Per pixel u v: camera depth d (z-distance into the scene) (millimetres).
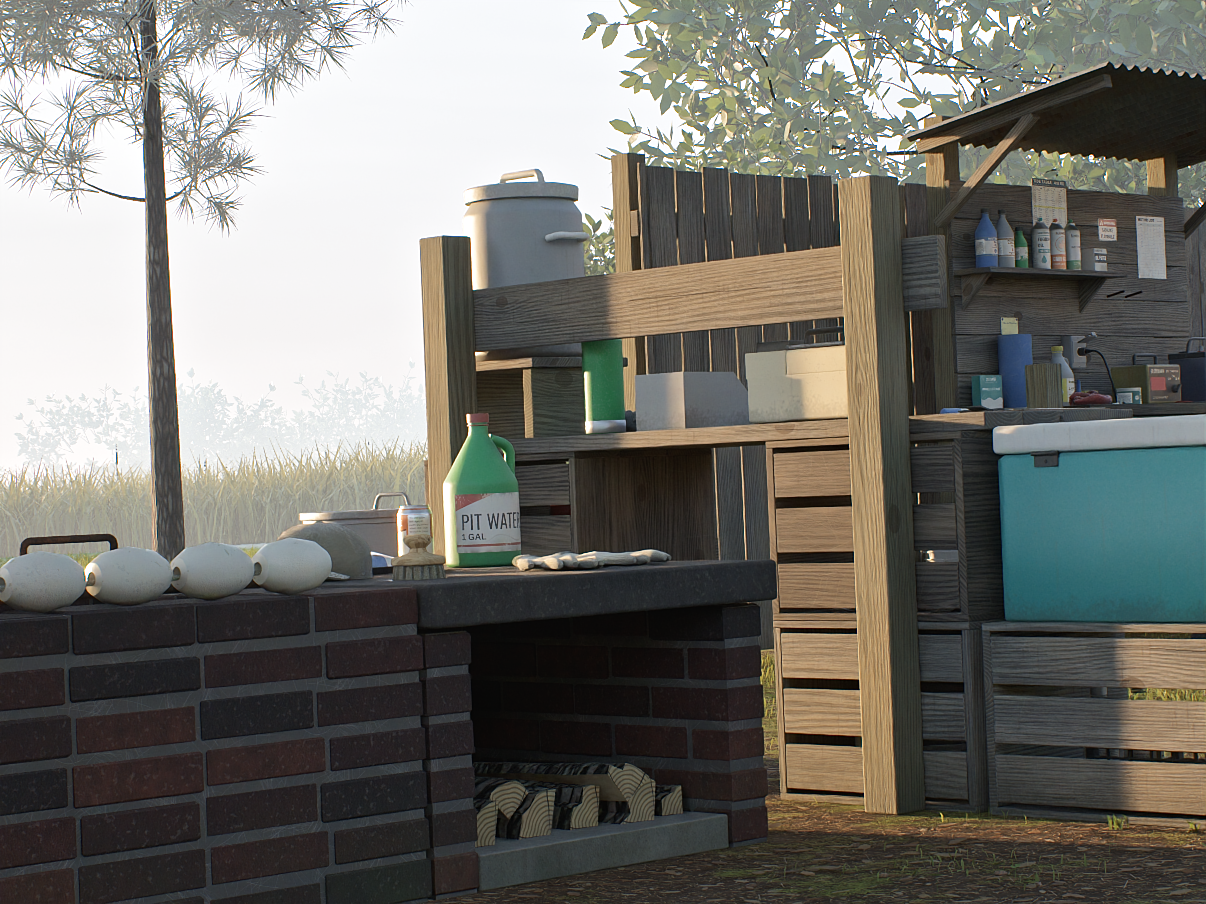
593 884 4545
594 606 4673
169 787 4089
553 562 4808
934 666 5335
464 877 4481
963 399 10188
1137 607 5055
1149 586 5035
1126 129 10655
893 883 4419
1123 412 5615
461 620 4465
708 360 9837
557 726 5241
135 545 39719
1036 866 4541
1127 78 9822
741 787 4941
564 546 6066
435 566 4697
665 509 6228
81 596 4183
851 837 4999
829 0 22531
